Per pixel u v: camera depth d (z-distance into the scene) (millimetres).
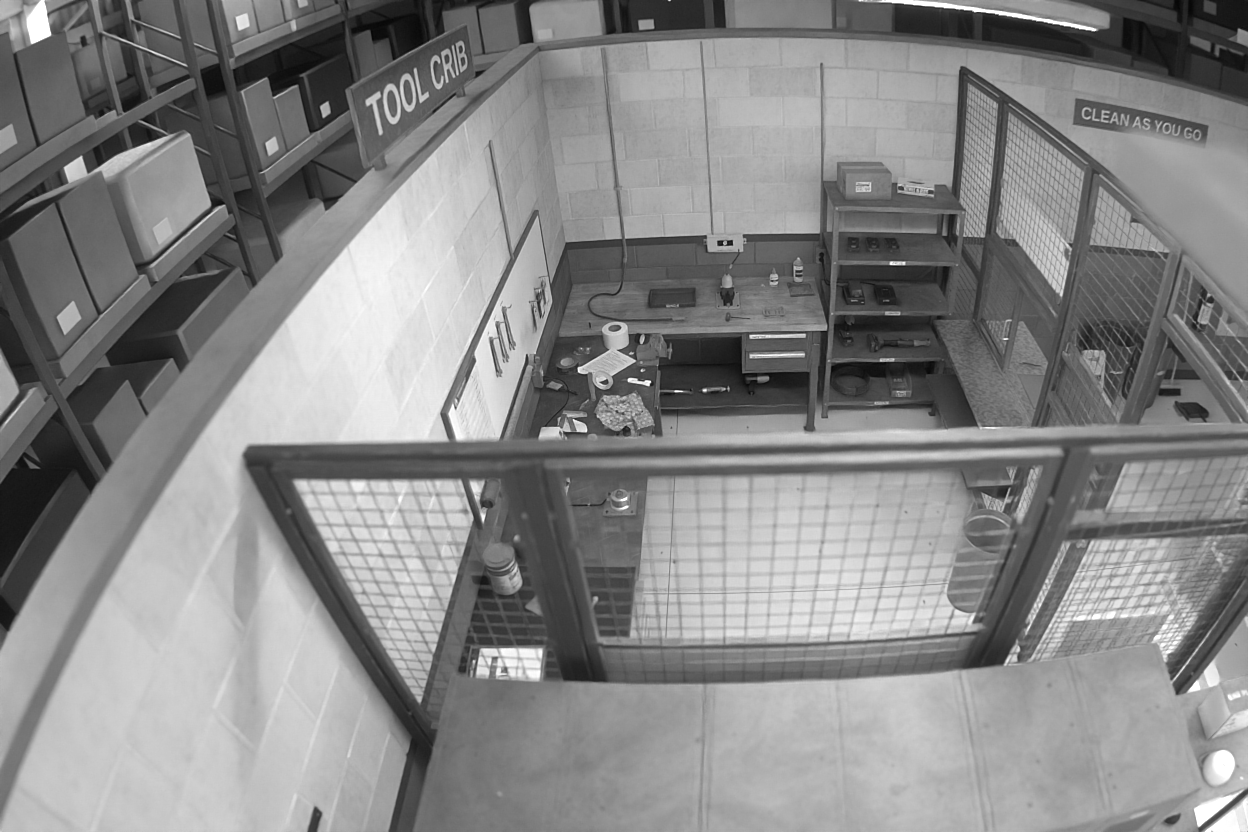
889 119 4166
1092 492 2720
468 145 2918
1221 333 4727
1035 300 3240
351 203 2066
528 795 1434
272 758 1417
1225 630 1634
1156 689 1375
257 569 1464
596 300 4943
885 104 4104
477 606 2919
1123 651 1483
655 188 4651
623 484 3545
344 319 1913
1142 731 1301
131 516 1050
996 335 3936
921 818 1283
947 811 1282
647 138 4427
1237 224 297
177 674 1141
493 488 3044
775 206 4657
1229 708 1433
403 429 2316
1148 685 1390
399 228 2263
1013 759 1341
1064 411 3039
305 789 1531
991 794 1289
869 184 4143
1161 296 2058
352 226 1914
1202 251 340
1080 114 3885
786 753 1457
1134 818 1213
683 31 4003
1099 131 3931
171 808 1034
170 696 1108
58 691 818
